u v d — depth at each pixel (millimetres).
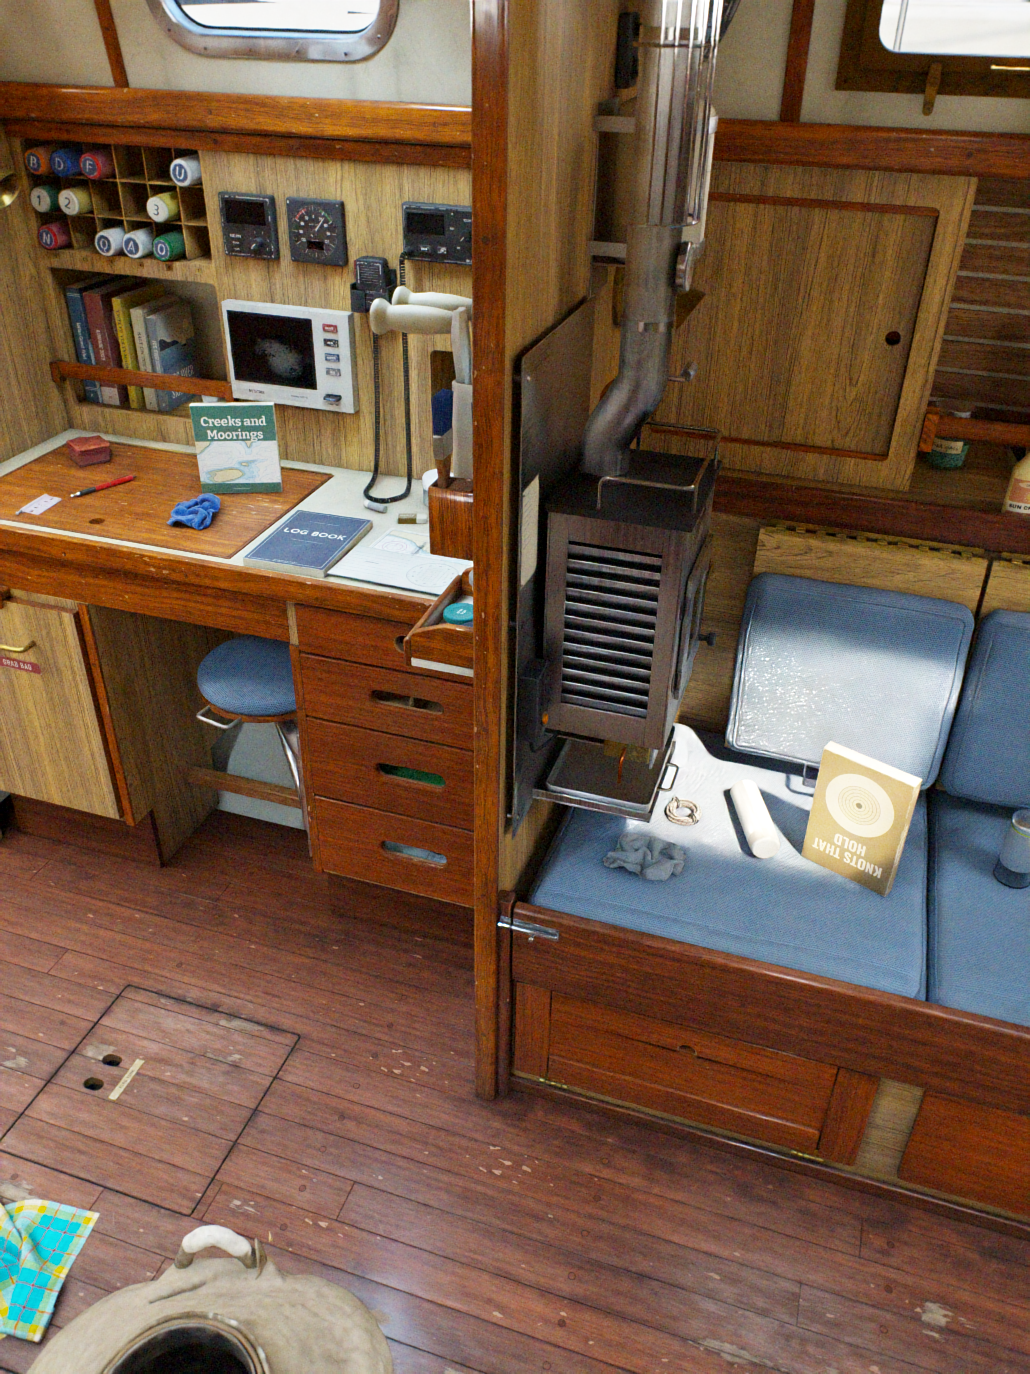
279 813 2593
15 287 2198
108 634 2087
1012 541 1766
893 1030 1575
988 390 2205
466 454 1416
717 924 1698
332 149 1917
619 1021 1765
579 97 1354
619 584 1488
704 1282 1671
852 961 1641
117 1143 1853
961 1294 1663
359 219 1975
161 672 2281
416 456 2186
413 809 1997
